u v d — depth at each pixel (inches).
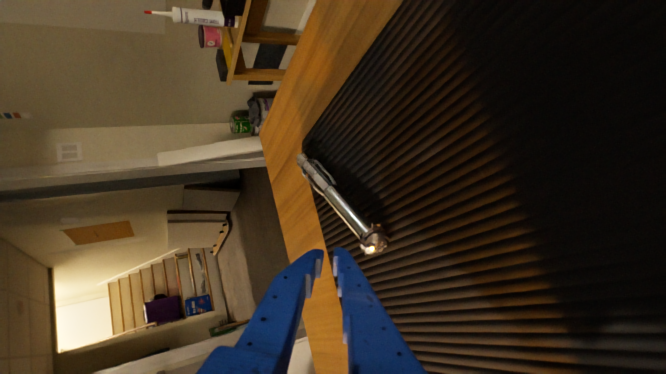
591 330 3.55
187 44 66.81
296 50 9.33
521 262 4.14
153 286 240.88
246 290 158.64
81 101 73.44
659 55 2.84
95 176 80.49
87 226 149.76
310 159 8.54
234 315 193.33
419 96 5.28
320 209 8.82
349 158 7.29
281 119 10.91
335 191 7.34
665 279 2.98
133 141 84.87
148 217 159.36
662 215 2.94
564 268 3.71
